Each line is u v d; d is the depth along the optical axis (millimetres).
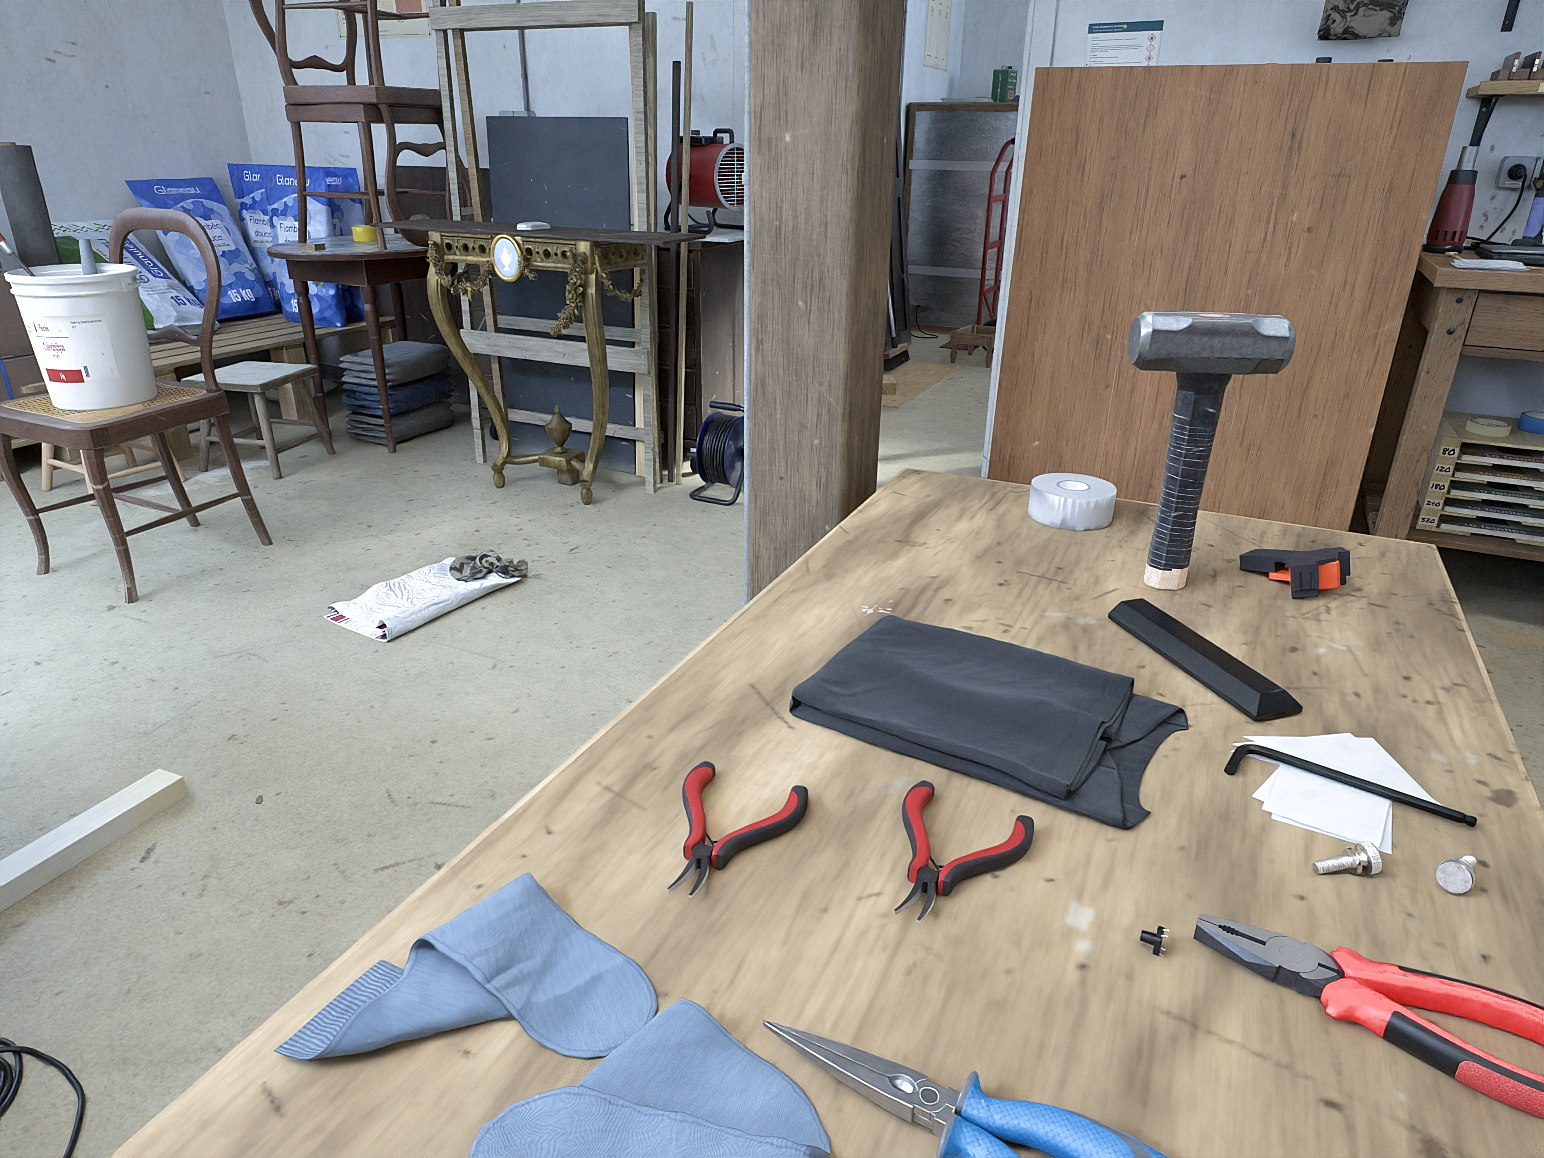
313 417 3600
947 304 6097
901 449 3854
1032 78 3016
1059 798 653
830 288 1177
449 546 2885
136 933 1480
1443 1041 468
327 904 1541
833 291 1177
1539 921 565
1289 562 966
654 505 3230
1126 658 847
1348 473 1261
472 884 581
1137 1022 496
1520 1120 449
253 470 3505
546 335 3492
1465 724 758
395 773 1859
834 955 534
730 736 728
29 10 3616
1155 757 711
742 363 3598
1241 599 961
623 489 3372
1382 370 1211
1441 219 2486
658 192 3700
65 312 2358
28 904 1532
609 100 3651
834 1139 436
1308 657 854
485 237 2946
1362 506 2962
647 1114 438
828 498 1281
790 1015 497
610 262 2905
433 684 2161
